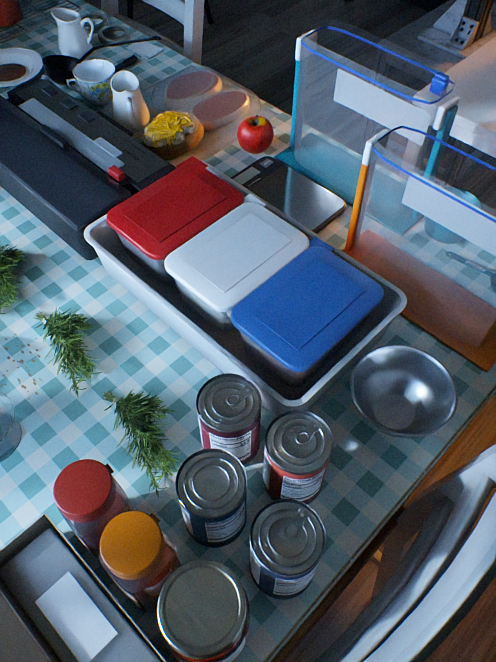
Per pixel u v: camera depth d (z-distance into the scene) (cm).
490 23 186.4
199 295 75.2
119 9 298.4
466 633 128.7
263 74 262.5
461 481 76.1
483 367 81.0
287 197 99.8
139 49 131.6
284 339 70.7
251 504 69.9
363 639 61.8
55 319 81.5
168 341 84.1
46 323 82.8
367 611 74.0
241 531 67.7
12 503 69.9
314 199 99.5
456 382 80.1
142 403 74.6
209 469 61.3
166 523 68.6
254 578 63.4
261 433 75.5
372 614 72.3
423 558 76.3
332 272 77.1
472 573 49.7
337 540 67.4
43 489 71.0
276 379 80.0
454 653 126.4
